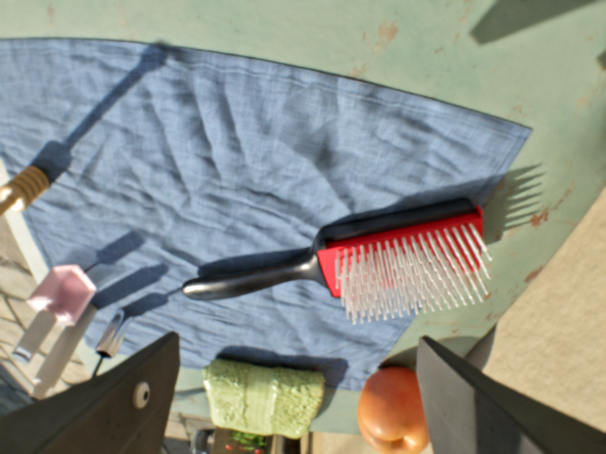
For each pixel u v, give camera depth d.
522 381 0.231
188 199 0.196
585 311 0.189
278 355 0.303
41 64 0.147
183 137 0.171
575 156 0.164
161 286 0.250
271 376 0.296
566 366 0.194
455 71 0.144
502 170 0.172
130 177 0.189
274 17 0.135
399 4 0.128
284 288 0.242
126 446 0.060
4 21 0.134
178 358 0.091
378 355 0.295
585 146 0.160
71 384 2.768
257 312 0.262
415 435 0.252
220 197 0.194
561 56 0.133
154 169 0.184
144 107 0.161
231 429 2.712
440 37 0.135
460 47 0.137
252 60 0.146
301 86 0.152
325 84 0.151
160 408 0.077
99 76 0.152
